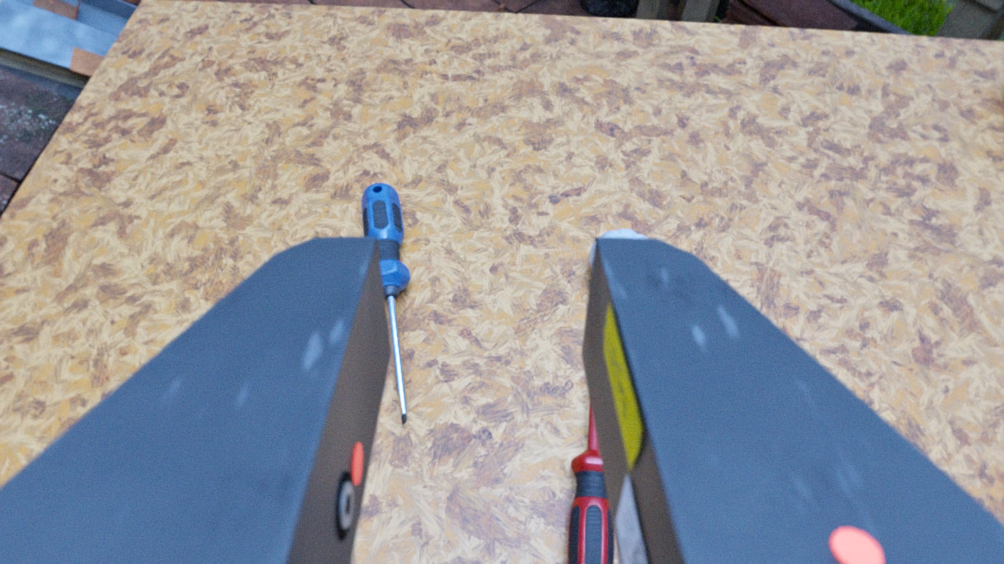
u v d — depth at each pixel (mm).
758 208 522
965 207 520
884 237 505
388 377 445
